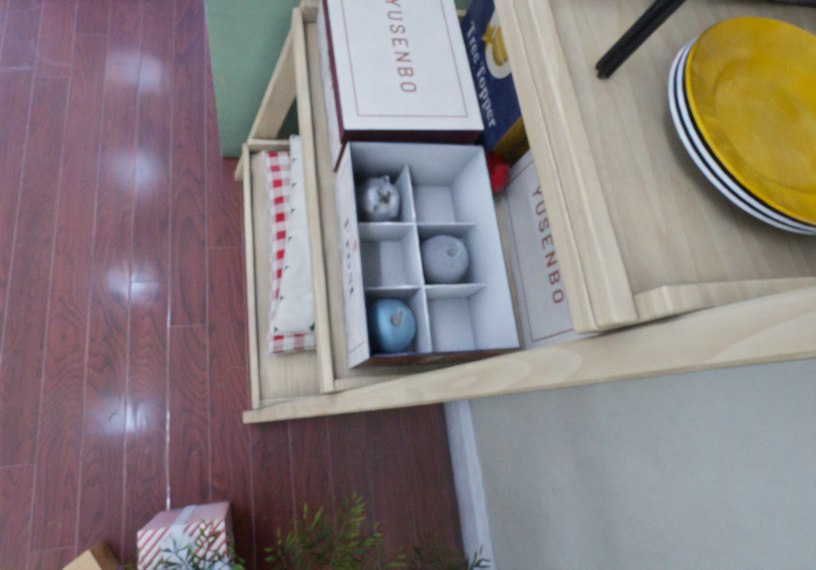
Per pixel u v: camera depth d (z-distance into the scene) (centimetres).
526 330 58.0
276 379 86.4
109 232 104.8
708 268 23.3
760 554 40.7
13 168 105.7
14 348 94.5
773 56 25.6
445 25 58.6
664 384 49.7
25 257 100.2
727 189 22.9
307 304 73.7
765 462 40.0
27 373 93.5
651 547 52.0
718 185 22.7
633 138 25.1
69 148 109.2
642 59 27.1
